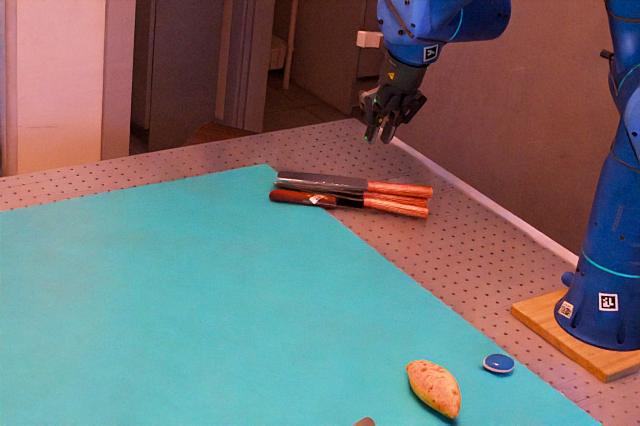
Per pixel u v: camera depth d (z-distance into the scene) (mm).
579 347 1783
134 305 1770
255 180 2185
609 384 1737
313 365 1689
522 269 2011
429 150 3017
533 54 2666
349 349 1735
